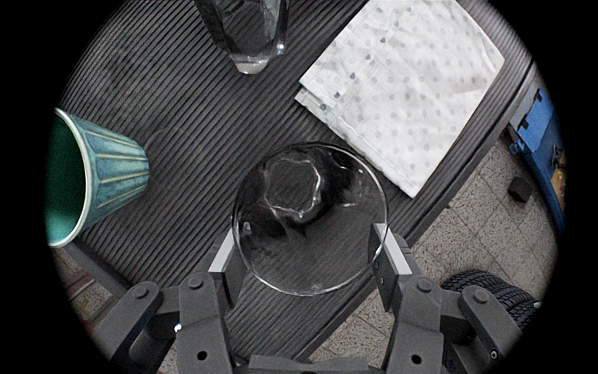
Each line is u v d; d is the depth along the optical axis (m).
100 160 0.130
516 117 1.254
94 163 0.122
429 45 0.225
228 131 0.218
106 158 0.137
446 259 1.420
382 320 1.417
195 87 0.208
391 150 0.234
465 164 0.253
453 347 0.072
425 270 1.408
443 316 0.070
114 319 0.061
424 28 0.222
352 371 0.053
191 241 0.227
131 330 0.059
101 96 0.196
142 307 0.067
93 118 0.198
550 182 1.319
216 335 0.055
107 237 0.215
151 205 0.217
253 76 0.213
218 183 0.222
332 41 0.218
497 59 0.235
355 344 1.417
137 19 0.190
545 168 1.296
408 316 0.065
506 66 0.247
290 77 0.218
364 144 0.230
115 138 0.162
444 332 0.073
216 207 0.225
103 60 0.191
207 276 0.080
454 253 1.422
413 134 0.235
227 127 0.216
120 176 0.153
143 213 0.216
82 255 0.201
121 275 0.224
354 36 0.216
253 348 0.251
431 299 0.070
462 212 1.390
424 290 0.072
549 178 1.313
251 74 0.213
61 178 0.163
